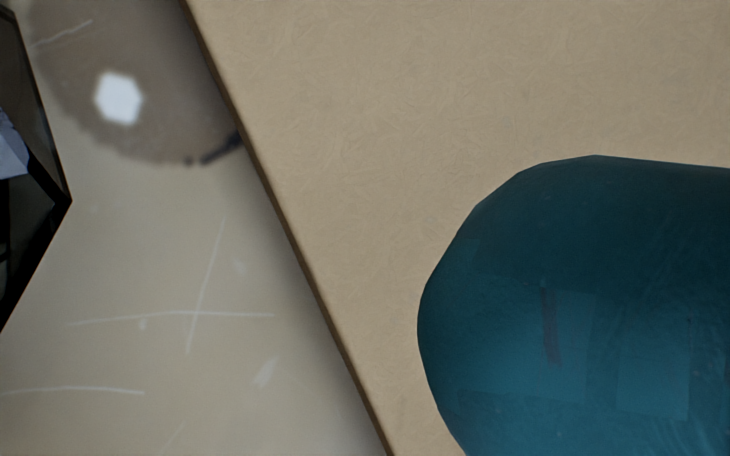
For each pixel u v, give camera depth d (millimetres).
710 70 286
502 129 280
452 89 276
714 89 287
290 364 302
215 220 291
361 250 280
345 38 269
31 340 289
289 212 275
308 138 272
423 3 271
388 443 292
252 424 303
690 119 287
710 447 89
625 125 285
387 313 284
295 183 274
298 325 300
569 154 284
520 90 279
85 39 277
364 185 277
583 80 281
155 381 297
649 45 282
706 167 99
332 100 272
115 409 296
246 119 269
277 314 298
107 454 298
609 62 281
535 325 93
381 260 281
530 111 280
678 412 90
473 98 277
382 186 278
